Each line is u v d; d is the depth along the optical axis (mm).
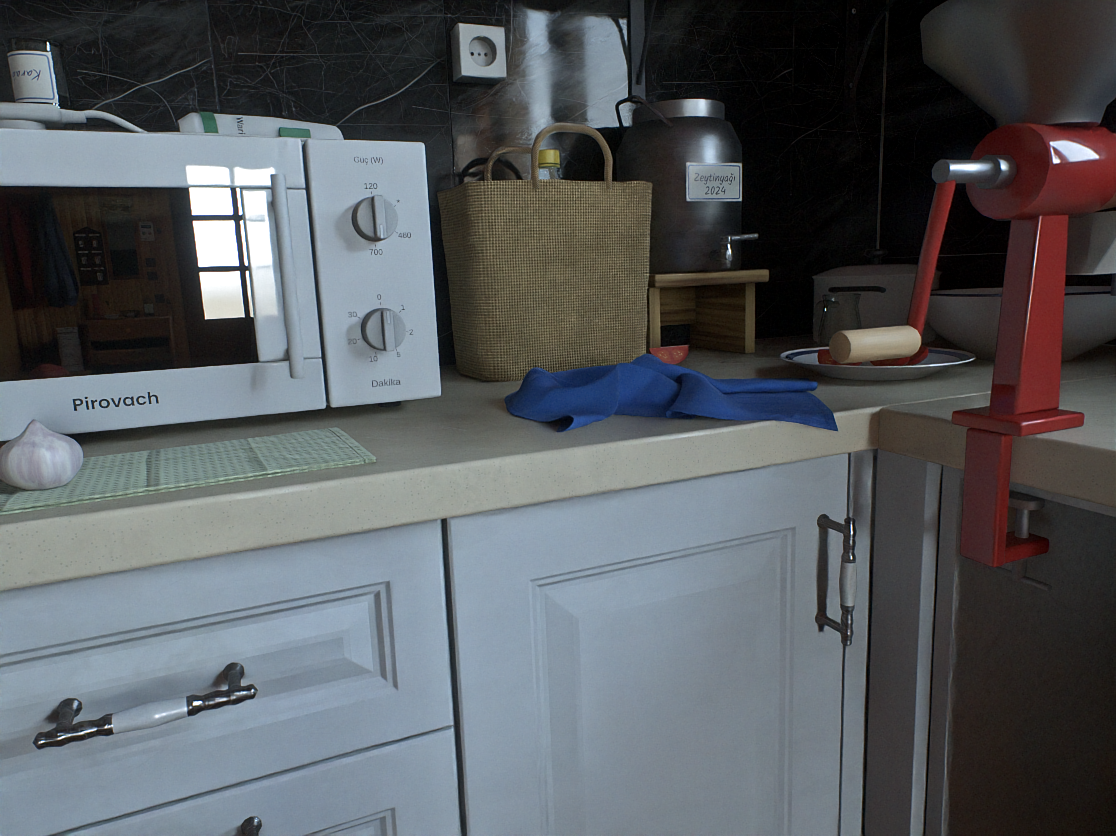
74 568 474
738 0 1258
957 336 976
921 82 1328
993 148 571
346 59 1039
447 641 601
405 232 737
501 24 1113
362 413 784
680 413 700
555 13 1142
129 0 936
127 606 505
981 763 757
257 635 545
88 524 473
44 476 510
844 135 1381
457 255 998
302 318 712
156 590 511
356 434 680
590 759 669
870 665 785
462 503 567
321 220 706
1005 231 1217
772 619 734
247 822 555
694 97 1253
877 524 755
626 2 1183
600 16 1170
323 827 581
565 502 621
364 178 715
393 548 570
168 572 512
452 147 1113
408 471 549
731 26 1260
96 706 508
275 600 542
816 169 1368
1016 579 638
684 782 714
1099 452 537
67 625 493
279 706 559
